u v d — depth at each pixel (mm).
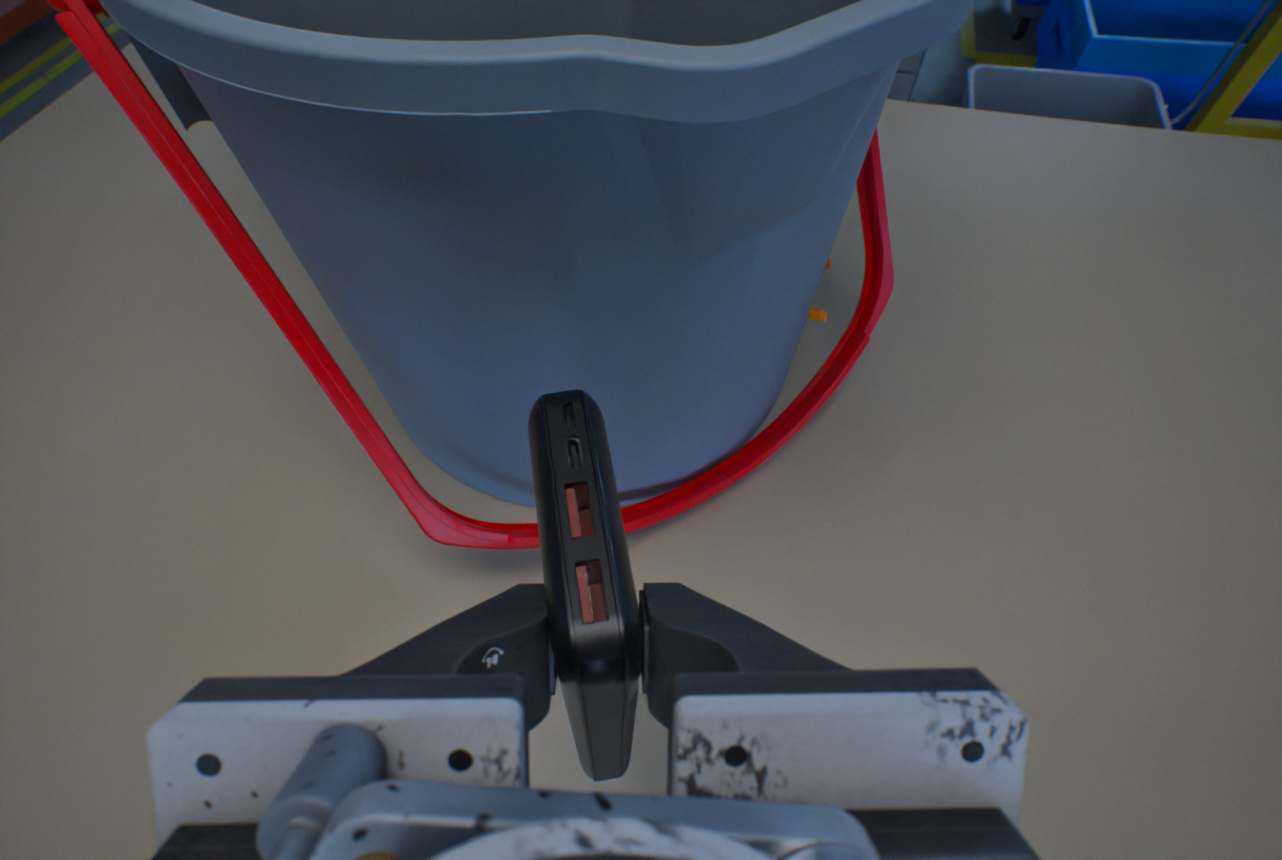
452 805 65
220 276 497
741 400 339
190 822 81
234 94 193
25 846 301
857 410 414
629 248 215
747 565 361
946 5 165
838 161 235
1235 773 301
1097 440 397
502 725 81
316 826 68
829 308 461
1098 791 298
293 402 431
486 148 180
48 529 386
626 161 187
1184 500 374
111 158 582
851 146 239
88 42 223
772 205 222
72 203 550
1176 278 466
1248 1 1650
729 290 252
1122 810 294
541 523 143
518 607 141
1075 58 1512
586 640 126
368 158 189
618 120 175
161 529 384
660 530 374
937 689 87
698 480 380
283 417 424
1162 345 435
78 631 353
